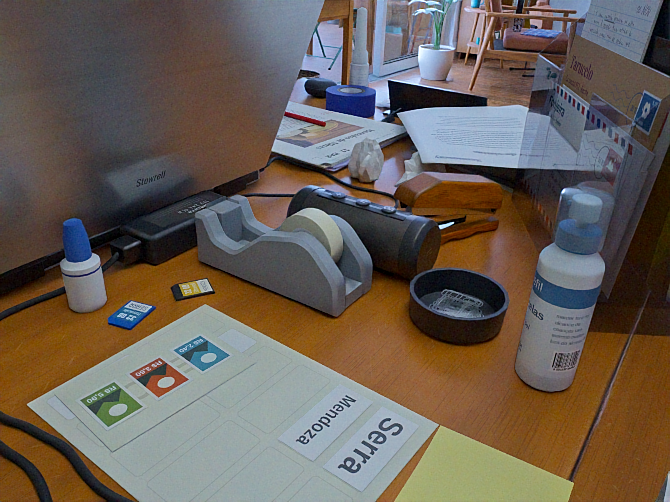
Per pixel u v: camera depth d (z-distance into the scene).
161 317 0.449
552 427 0.358
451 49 4.869
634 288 0.509
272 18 0.514
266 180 0.710
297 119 0.891
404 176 0.679
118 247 0.500
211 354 0.407
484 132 0.768
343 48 3.400
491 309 0.462
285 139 0.806
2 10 0.320
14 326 0.433
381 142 0.818
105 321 0.442
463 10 5.603
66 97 0.394
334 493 0.309
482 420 0.362
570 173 0.520
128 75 0.426
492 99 4.316
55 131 0.406
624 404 0.378
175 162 0.541
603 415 0.368
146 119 0.472
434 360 0.413
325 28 7.565
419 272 0.489
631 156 0.411
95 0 0.363
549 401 0.378
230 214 0.515
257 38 0.516
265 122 0.621
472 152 0.690
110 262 0.497
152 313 0.453
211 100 0.523
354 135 0.832
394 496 0.310
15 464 0.320
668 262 0.426
